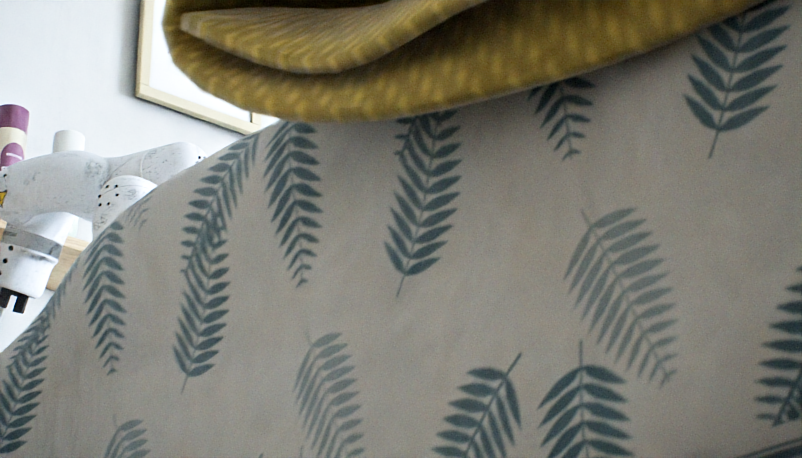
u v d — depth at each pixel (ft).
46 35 8.827
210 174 2.790
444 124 2.311
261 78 2.451
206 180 2.792
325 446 2.356
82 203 6.436
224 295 2.701
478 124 2.261
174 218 2.831
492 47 2.148
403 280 2.330
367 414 2.291
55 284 8.229
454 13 2.086
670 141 1.992
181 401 2.745
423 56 2.245
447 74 2.179
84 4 9.077
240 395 2.598
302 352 2.481
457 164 2.285
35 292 6.718
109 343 2.957
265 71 2.476
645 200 2.002
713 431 1.805
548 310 2.062
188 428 2.705
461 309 2.196
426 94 2.180
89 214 6.512
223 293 2.704
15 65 8.623
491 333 2.125
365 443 2.280
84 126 8.794
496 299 2.141
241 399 2.591
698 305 1.864
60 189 6.406
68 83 8.818
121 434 2.870
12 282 6.638
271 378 2.533
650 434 1.873
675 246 1.933
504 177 2.207
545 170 2.152
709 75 1.960
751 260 1.816
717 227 1.886
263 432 2.501
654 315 1.919
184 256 2.798
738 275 1.824
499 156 2.224
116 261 2.965
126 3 9.286
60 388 3.011
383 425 2.256
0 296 6.695
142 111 9.099
